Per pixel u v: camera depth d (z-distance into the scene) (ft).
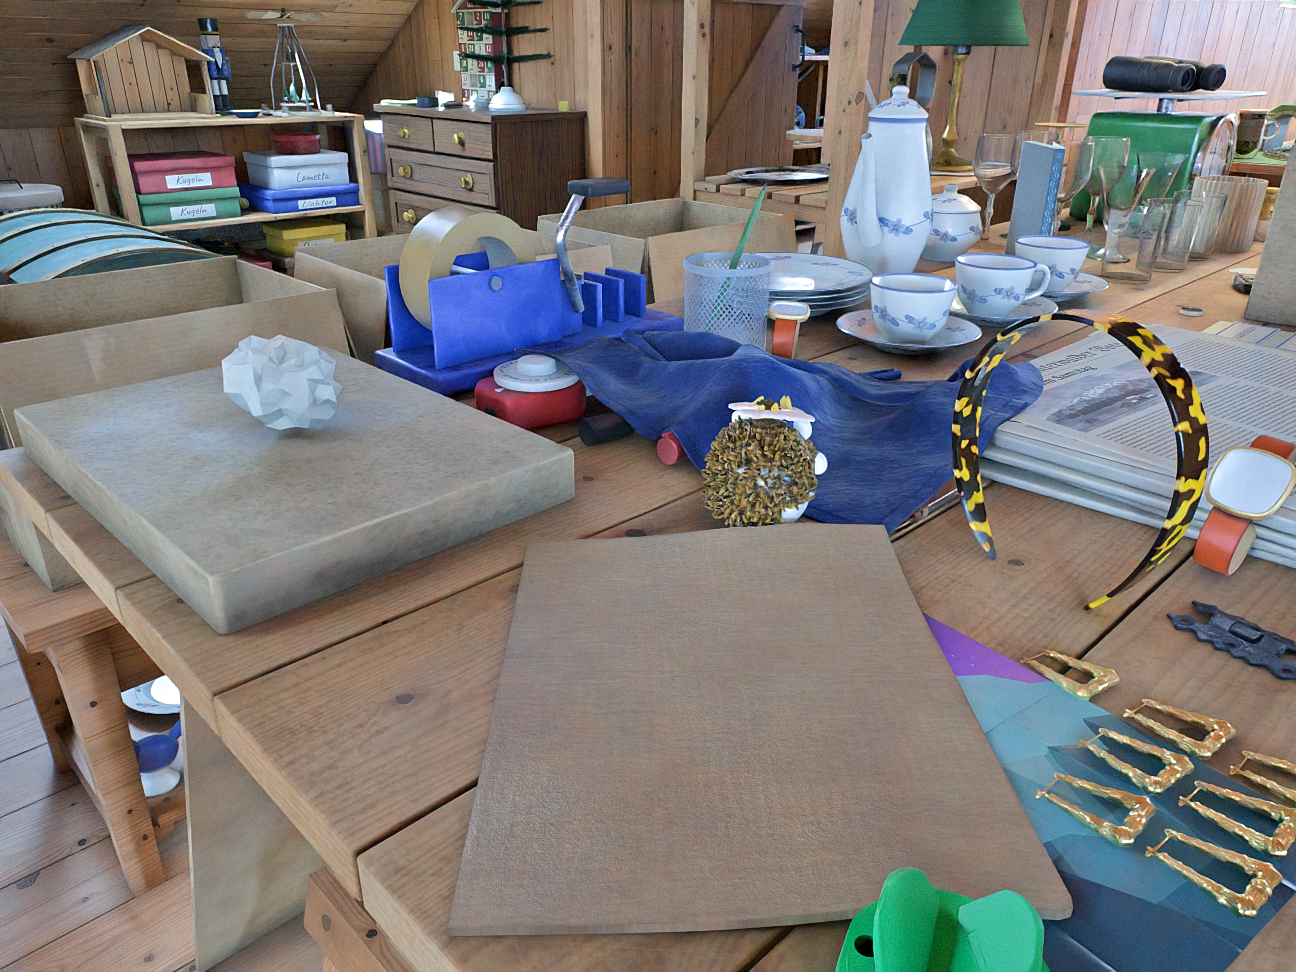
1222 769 1.323
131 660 3.843
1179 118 5.128
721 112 13.011
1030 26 7.829
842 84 5.812
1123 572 1.819
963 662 1.544
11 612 3.531
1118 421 2.297
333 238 13.063
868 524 1.963
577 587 1.723
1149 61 5.252
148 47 11.616
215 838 3.227
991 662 1.544
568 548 1.856
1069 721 1.411
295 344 2.066
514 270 2.762
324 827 1.222
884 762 1.304
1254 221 4.706
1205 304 3.764
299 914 4.101
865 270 3.650
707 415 2.298
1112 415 2.335
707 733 1.356
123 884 4.241
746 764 1.298
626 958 1.038
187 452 2.018
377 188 13.319
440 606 1.686
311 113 12.350
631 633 1.588
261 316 3.894
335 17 13.255
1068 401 2.426
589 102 11.661
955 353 3.132
